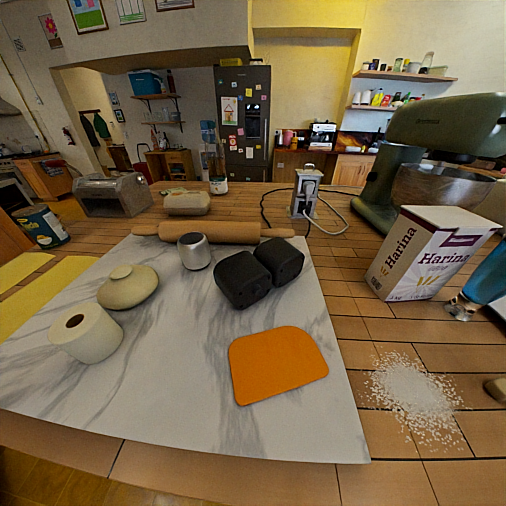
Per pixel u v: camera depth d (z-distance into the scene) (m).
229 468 0.149
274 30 1.936
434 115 0.363
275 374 0.195
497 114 0.263
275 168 3.133
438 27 1.691
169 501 0.580
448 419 0.171
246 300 0.254
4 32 2.127
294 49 2.160
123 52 1.811
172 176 3.056
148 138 2.997
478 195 0.337
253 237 0.390
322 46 2.113
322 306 0.276
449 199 0.356
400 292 0.285
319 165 3.032
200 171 3.296
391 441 0.160
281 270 0.276
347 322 0.273
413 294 0.291
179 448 0.148
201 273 0.337
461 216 0.229
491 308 0.267
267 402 0.176
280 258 0.276
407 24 1.718
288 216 0.593
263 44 2.156
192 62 2.175
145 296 0.270
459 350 0.230
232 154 2.405
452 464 0.143
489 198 0.532
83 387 0.181
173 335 0.236
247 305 0.260
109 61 1.953
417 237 0.236
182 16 1.611
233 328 0.245
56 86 2.566
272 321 0.254
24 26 2.090
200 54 1.936
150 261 0.367
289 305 0.277
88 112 4.766
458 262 0.247
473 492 0.127
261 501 0.132
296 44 2.127
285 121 2.689
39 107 2.756
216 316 0.261
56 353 0.209
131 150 3.144
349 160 2.479
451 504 0.123
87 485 0.594
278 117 2.664
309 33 1.977
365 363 0.223
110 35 1.718
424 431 0.165
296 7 1.746
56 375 0.189
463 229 0.202
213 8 1.563
